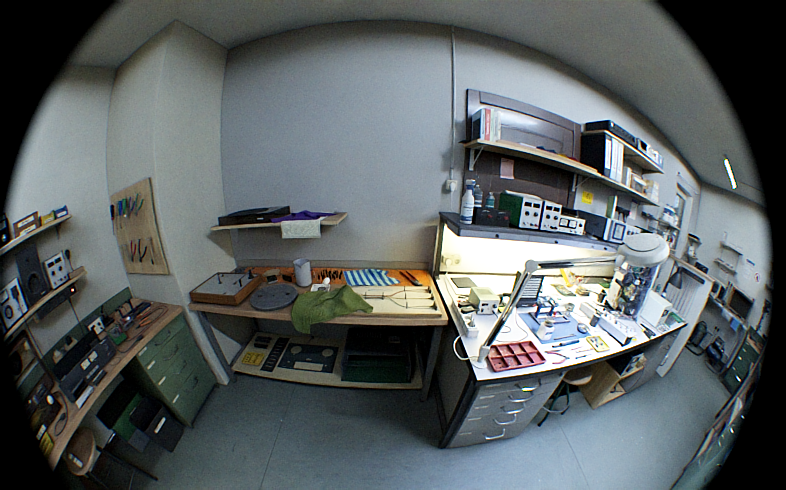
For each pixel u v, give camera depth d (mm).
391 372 1542
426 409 1382
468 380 820
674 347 961
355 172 1372
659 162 874
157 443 664
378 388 1558
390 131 1256
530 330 962
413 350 1766
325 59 1018
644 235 446
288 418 1247
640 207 1324
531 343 855
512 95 1091
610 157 947
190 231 1091
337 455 1047
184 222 1027
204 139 1042
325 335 1941
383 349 1545
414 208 1472
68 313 407
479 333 964
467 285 1383
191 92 760
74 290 411
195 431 951
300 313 1067
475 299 1125
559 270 1564
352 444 1126
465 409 880
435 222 1511
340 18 835
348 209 1478
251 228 1524
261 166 1331
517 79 1028
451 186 1343
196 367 1136
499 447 1046
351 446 1113
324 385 1554
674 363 1021
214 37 655
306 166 1347
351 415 1328
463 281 1437
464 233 1022
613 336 826
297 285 1368
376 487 872
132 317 827
